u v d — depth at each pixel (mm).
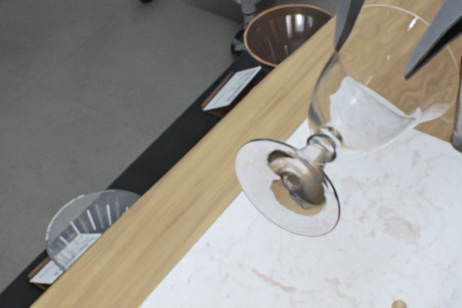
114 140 2434
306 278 917
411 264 918
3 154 2434
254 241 952
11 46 2721
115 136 2443
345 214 966
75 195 2319
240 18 2720
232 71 1520
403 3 1183
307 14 1327
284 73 1116
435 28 624
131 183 1392
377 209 967
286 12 1329
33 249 2217
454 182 982
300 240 948
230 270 931
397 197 975
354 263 924
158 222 980
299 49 1145
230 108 1460
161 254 952
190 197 999
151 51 2656
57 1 2844
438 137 1027
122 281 934
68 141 2445
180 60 2620
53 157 2412
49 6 2831
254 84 1503
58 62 2657
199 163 1031
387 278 909
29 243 2231
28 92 2584
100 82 2587
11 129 2493
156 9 2780
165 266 942
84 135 2455
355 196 980
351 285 907
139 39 2695
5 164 2409
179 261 944
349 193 984
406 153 1014
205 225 972
